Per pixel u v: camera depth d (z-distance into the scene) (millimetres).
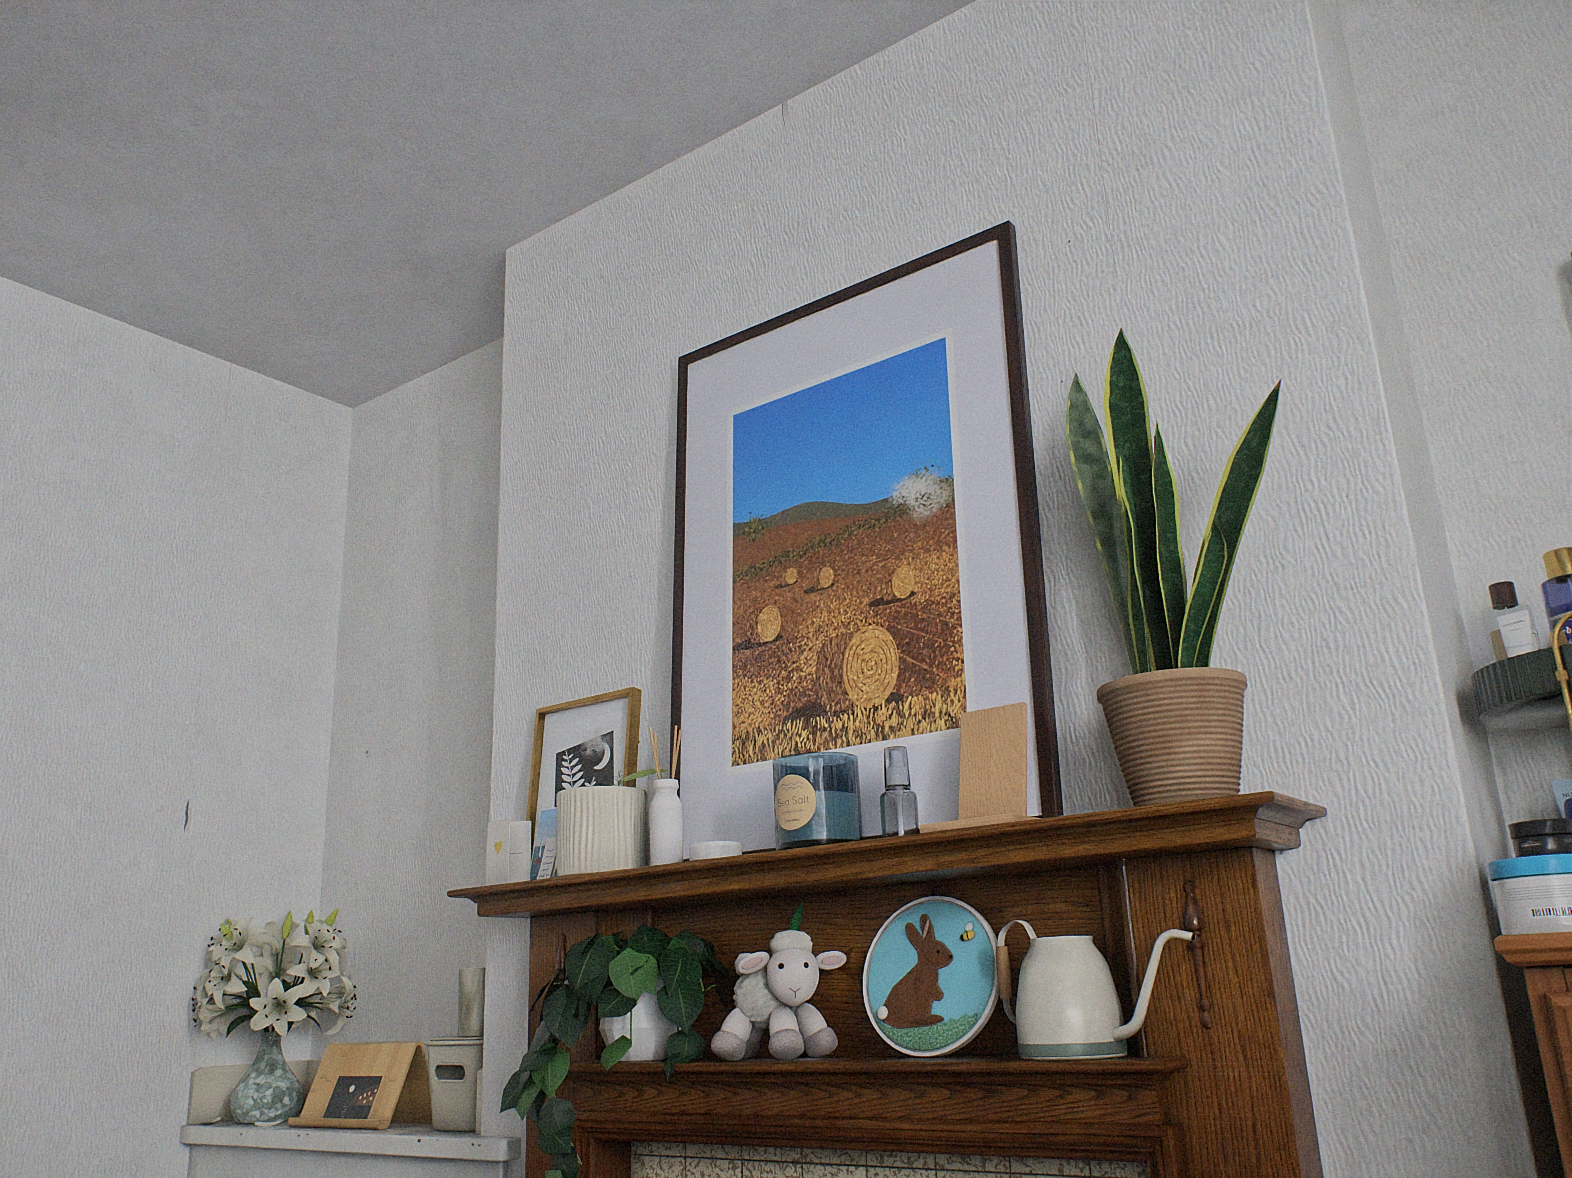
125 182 2353
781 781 1681
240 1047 2690
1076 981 1440
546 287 2504
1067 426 1624
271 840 2844
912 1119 1541
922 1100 1540
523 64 2100
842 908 1777
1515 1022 1325
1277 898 1433
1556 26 1702
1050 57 1894
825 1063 1583
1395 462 1475
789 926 1742
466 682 2764
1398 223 1772
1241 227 1652
